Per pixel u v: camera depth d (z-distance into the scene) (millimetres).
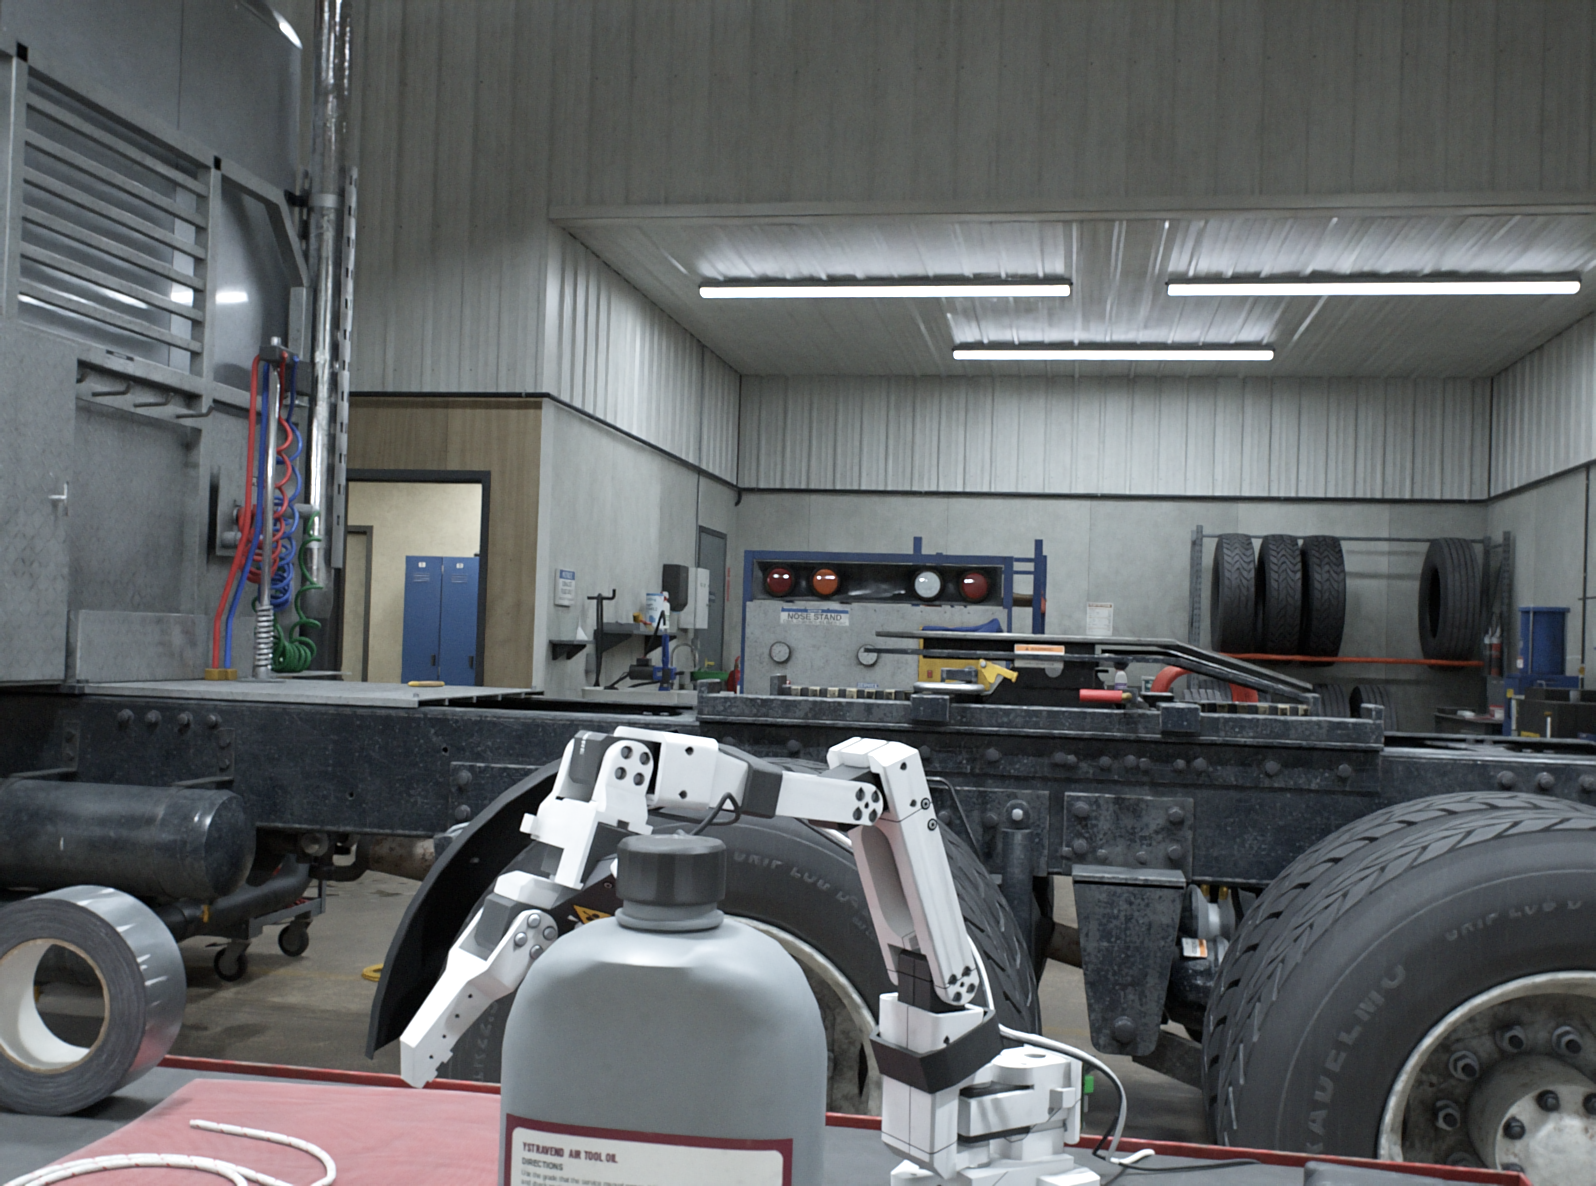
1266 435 13188
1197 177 8265
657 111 8786
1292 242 8911
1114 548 13385
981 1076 854
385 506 12466
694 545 12467
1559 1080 2458
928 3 8533
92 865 3308
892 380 13748
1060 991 5912
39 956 1008
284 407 4985
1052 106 8405
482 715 3478
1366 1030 2383
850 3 8608
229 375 4843
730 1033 542
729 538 13714
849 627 6712
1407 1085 2495
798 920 2549
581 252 9505
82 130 3958
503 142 8941
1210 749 3194
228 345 4832
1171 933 3069
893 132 8551
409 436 8983
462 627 11861
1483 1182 926
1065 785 3252
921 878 812
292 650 4739
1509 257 9079
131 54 4300
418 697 3541
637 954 541
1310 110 8172
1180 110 8287
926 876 814
